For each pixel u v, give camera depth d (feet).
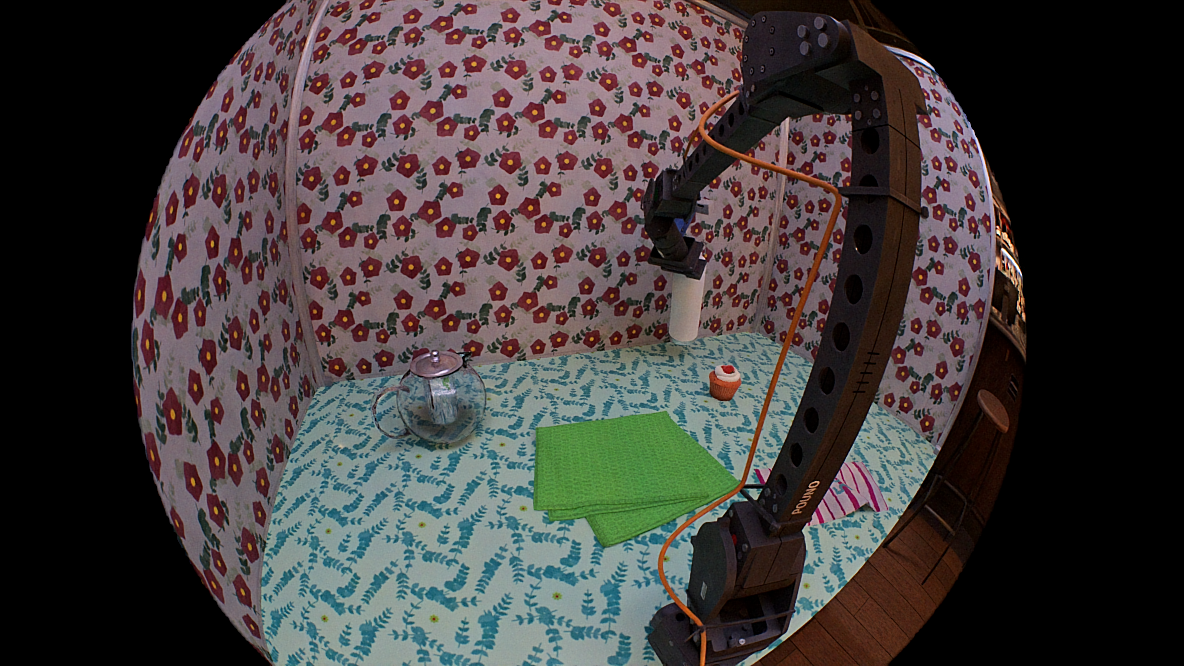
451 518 1.398
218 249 0.911
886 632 1.615
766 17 0.449
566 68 2.005
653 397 2.439
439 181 2.065
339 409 2.006
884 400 2.260
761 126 0.838
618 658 0.859
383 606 0.923
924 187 1.578
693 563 0.869
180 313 0.631
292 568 0.912
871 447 1.836
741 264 3.299
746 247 3.238
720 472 1.723
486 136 2.049
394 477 1.569
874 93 0.310
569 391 2.461
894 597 2.109
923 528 2.954
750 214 3.095
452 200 2.151
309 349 2.071
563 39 1.890
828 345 0.547
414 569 1.118
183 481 0.476
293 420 1.679
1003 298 2.335
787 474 0.634
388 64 1.566
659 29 2.039
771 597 0.761
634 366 2.851
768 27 0.460
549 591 1.119
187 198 0.553
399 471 1.613
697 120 2.504
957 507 2.729
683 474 1.679
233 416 1.003
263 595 0.692
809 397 0.596
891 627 1.636
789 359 3.113
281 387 1.581
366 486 1.474
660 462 1.772
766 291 3.515
